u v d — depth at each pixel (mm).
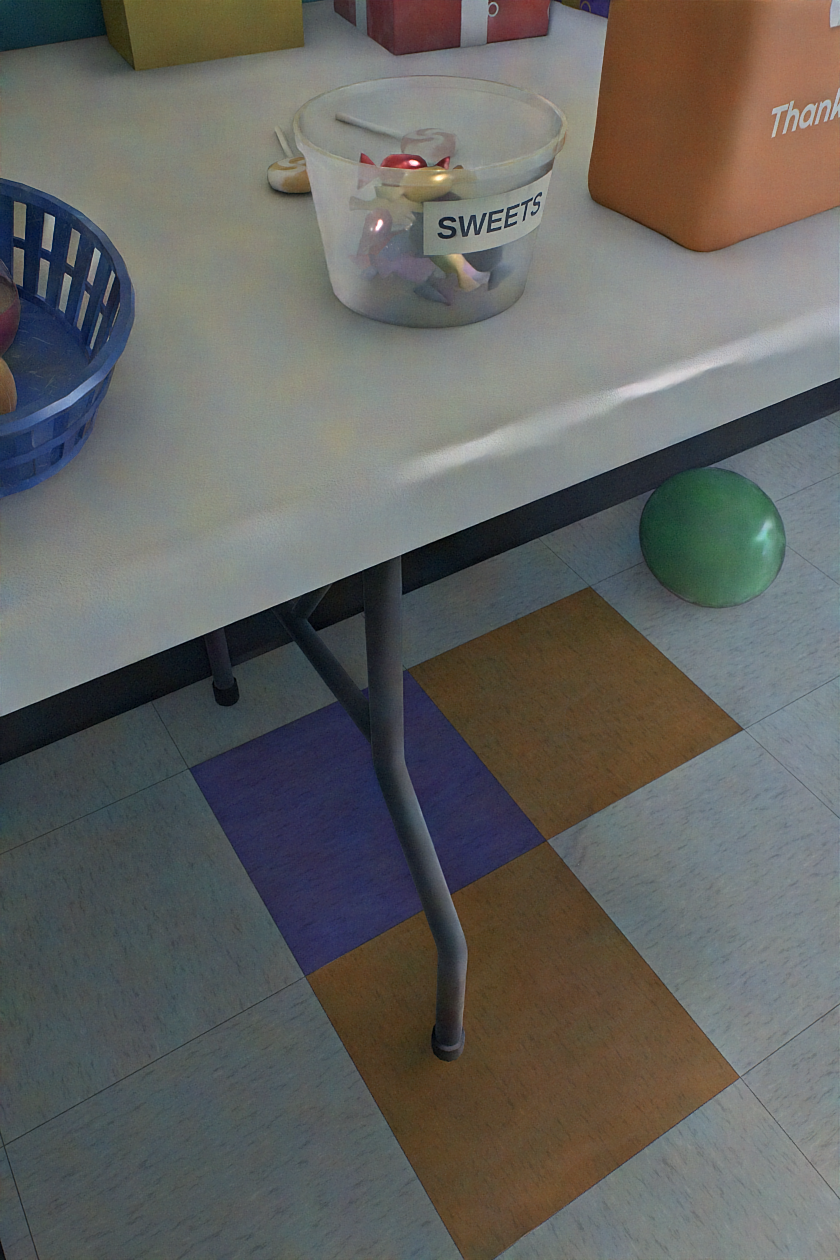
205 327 457
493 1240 848
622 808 1154
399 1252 841
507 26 755
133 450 390
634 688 1283
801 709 1259
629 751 1212
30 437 391
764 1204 867
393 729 732
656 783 1179
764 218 518
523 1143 902
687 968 1018
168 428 401
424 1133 907
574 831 1133
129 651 358
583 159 599
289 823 1139
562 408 413
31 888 1081
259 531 361
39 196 448
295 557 373
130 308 376
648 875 1093
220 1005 990
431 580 1419
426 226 412
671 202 509
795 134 495
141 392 419
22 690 342
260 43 738
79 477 378
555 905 1068
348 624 1363
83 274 434
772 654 1325
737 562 1253
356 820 1142
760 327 458
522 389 421
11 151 606
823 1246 845
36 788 1173
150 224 534
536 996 997
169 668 1252
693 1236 850
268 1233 851
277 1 724
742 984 1006
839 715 1252
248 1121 914
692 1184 878
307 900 1071
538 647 1334
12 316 403
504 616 1375
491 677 1296
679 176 500
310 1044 964
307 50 747
